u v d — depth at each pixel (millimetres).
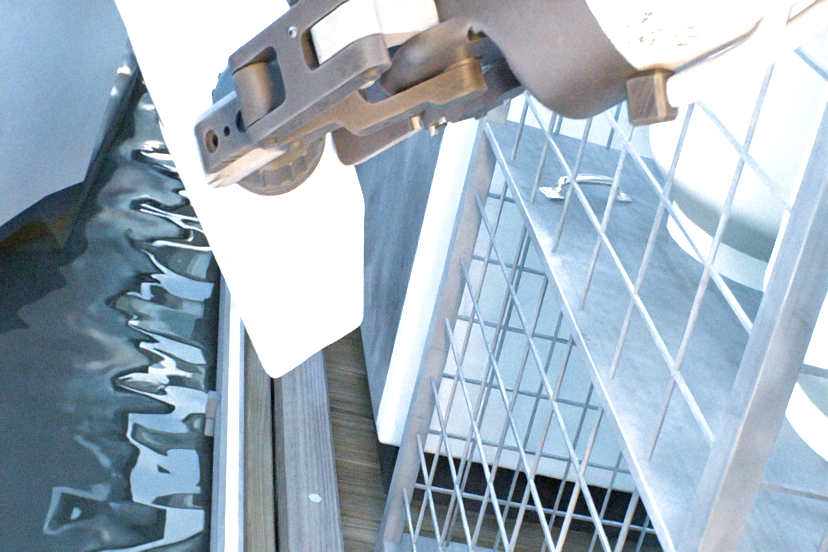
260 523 1968
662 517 972
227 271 610
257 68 379
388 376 2043
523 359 1407
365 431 2277
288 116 367
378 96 470
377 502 2102
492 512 2163
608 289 1323
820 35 1307
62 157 3011
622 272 1157
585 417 2071
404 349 1989
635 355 1206
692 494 1015
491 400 2039
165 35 481
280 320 577
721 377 1220
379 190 2390
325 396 2186
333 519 1895
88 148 3104
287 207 462
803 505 1052
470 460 1887
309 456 2017
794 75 1326
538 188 1524
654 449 1060
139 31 499
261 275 507
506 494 2153
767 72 933
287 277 526
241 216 479
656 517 976
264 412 2239
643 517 2204
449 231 1926
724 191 1387
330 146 470
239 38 473
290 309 571
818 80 1319
